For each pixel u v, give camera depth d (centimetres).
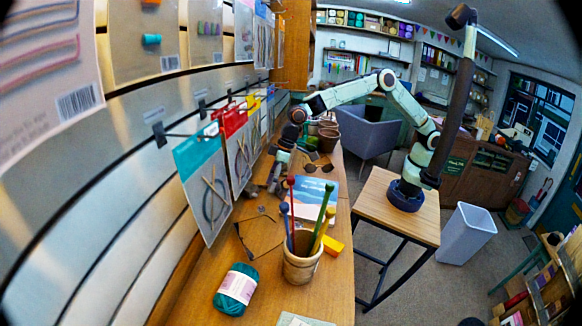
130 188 21.6
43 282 5.7
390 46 249.1
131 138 21.0
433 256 122.6
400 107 48.0
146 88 21.8
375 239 145.3
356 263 126.9
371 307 85.6
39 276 5.4
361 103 262.7
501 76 173.8
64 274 9.0
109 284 15.8
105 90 15.0
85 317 9.7
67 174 11.3
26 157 5.9
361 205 67.0
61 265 9.0
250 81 63.4
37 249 6.2
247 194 61.9
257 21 39.0
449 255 108.5
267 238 49.5
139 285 21.8
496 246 111.4
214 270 39.9
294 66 79.8
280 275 40.2
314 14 111.3
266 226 53.1
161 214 28.9
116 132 18.1
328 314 31.9
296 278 35.6
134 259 21.7
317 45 278.3
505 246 106.7
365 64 277.8
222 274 39.3
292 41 73.5
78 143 12.6
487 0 54.9
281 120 130.2
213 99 42.1
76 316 8.4
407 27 208.7
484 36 126.5
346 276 39.7
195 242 40.5
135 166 22.4
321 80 309.8
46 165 8.5
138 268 22.3
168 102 27.4
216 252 44.4
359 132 195.8
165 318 26.5
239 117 39.1
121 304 17.2
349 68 288.0
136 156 22.4
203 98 37.8
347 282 38.3
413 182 53.8
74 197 12.7
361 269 122.2
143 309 21.4
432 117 162.0
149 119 23.9
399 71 268.5
